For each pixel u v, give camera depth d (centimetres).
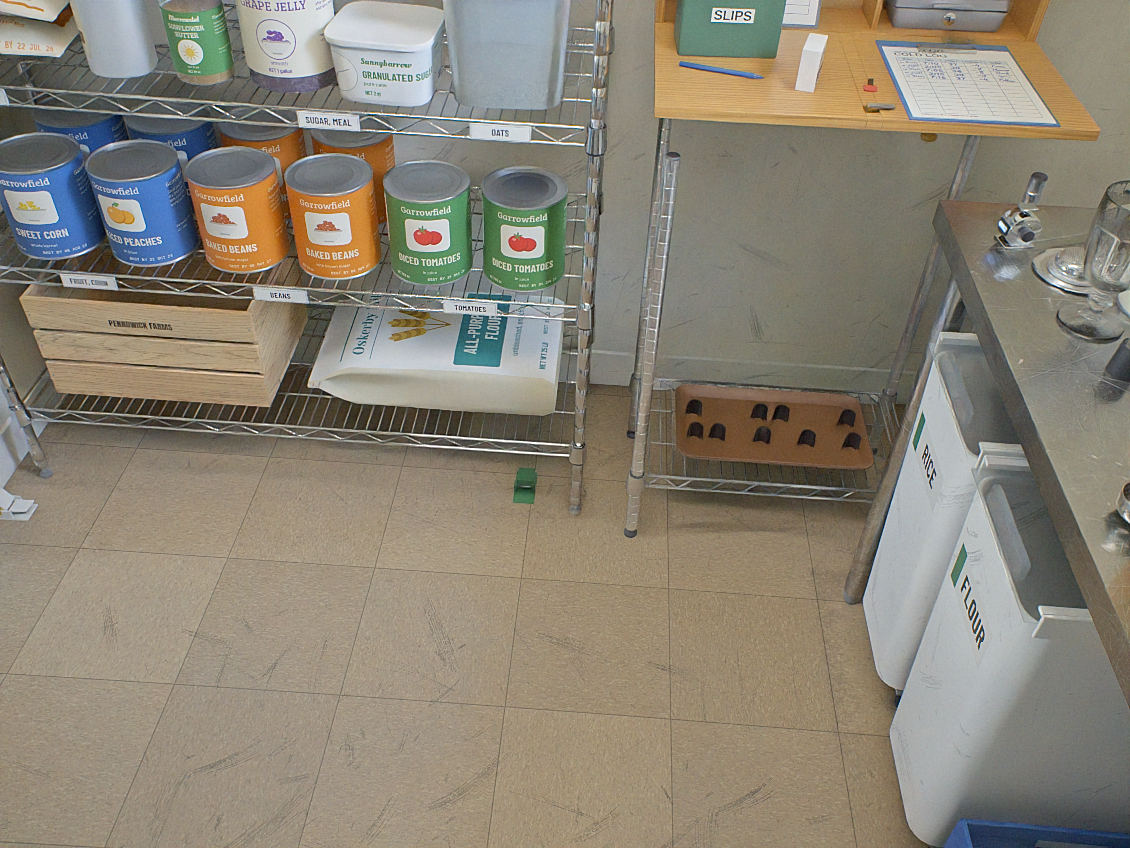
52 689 185.2
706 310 240.7
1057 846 155.7
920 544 160.0
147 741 178.1
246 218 182.7
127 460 229.6
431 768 176.0
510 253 183.3
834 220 222.9
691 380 230.2
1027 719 132.5
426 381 209.1
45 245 188.4
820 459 211.4
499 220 179.8
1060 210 151.4
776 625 201.7
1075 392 119.2
